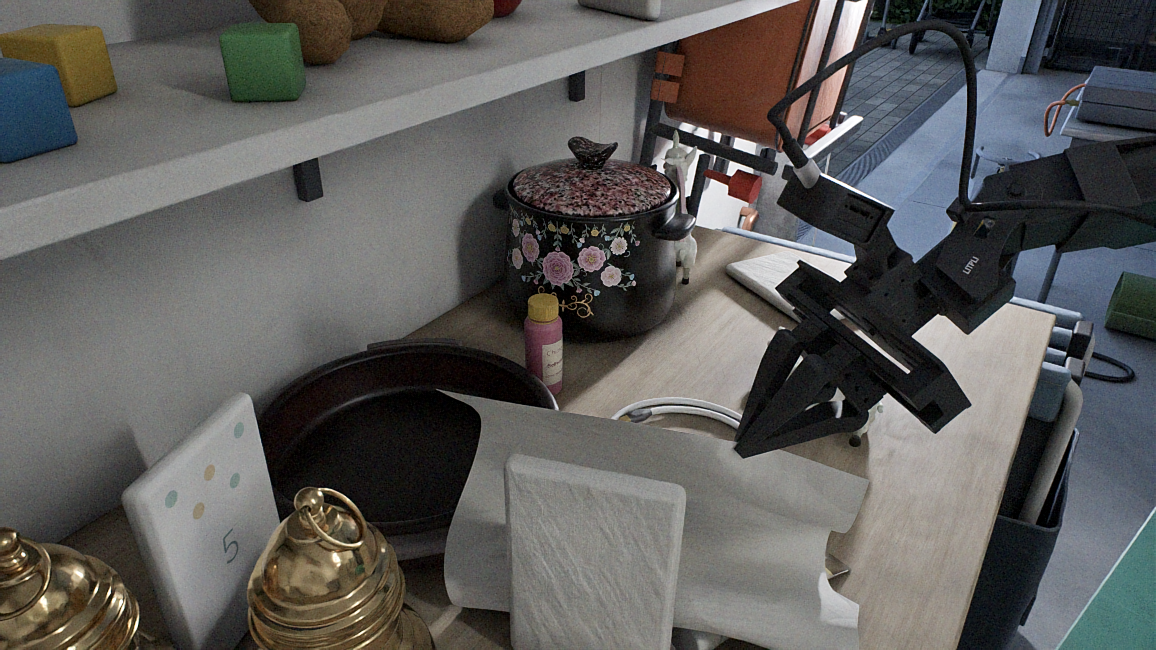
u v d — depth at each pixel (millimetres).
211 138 385
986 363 900
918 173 3891
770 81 1113
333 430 763
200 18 626
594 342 914
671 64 1171
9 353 579
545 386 748
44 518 637
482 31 636
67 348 613
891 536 665
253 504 553
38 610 391
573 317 888
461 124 915
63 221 326
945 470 739
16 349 583
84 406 638
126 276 636
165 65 517
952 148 4250
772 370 491
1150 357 2452
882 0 7664
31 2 528
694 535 613
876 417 808
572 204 848
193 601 504
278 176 728
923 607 601
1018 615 1243
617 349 913
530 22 675
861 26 1230
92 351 630
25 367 591
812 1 1048
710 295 1031
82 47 426
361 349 885
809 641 507
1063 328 1224
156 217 643
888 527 674
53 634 396
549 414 531
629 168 921
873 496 707
